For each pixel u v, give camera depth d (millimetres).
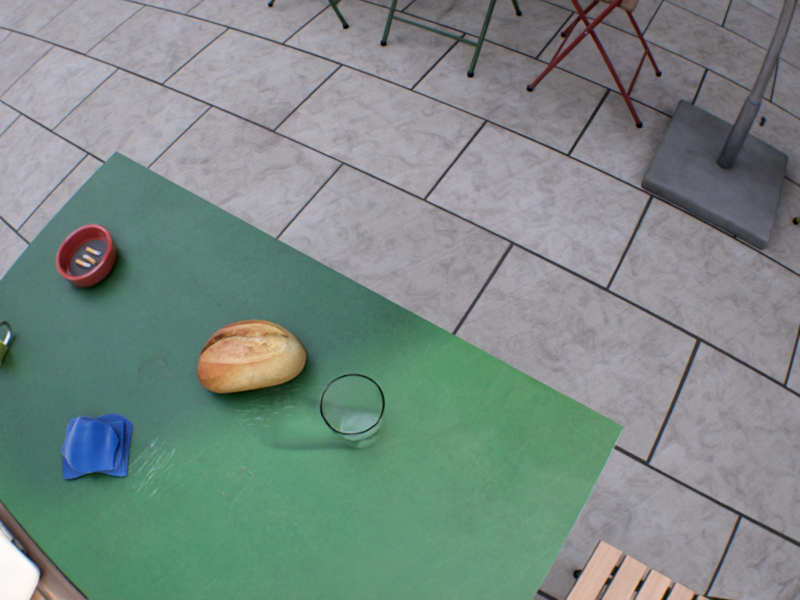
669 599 874
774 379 1537
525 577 693
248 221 1859
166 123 2107
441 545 717
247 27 2376
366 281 1737
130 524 734
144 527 732
